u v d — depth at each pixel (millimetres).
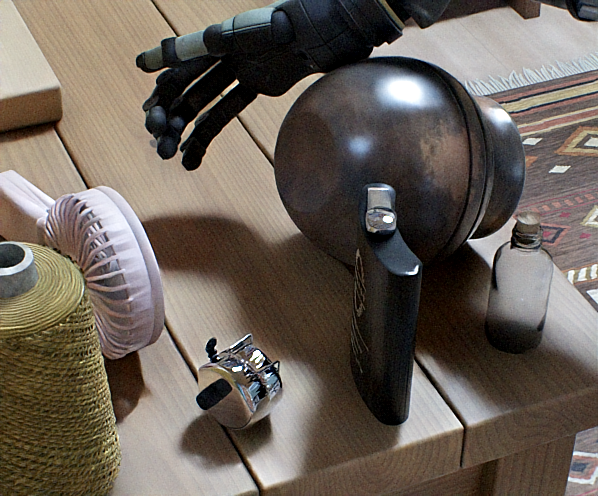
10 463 874
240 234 1150
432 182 1028
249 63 1123
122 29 1370
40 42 1349
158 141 1113
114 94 1289
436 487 1106
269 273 1117
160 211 1168
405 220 1034
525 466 1106
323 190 1036
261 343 1059
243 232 1152
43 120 1246
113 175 1201
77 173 1201
